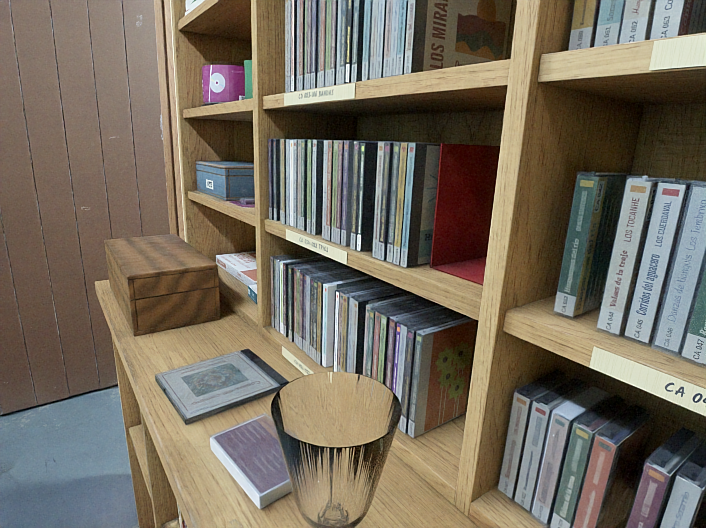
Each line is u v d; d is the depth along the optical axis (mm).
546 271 361
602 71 258
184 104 983
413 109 554
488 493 396
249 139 1091
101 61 1682
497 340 343
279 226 648
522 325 328
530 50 285
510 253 324
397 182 436
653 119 387
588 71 264
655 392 256
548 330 310
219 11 791
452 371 479
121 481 1471
